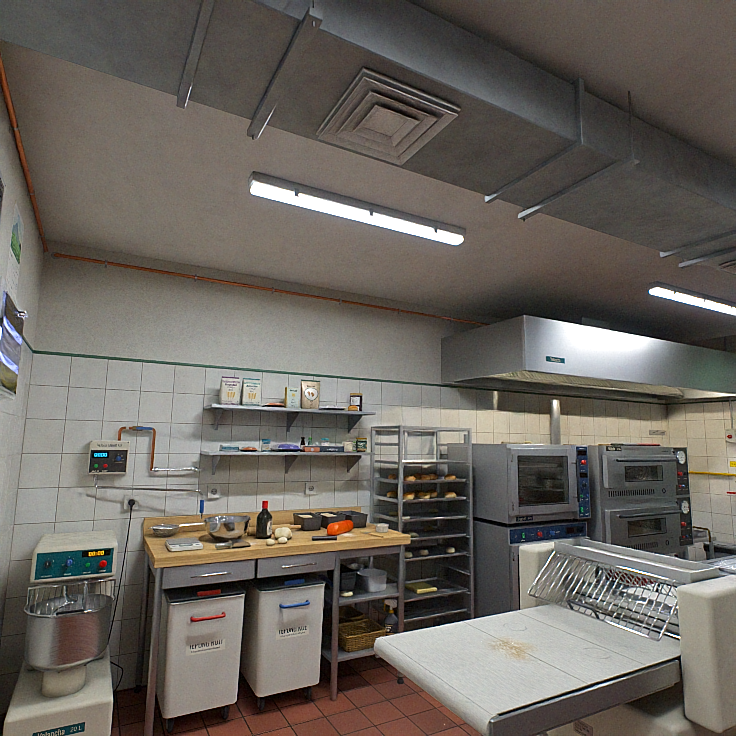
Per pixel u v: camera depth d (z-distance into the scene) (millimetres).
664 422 5916
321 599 2960
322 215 2699
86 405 3095
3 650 2769
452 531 3969
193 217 2750
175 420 3332
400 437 3603
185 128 1962
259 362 3652
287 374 3744
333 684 2940
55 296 3083
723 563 2533
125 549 3068
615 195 1945
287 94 1408
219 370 3508
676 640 1569
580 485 3958
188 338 3432
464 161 1728
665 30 1462
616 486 4051
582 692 1242
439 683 1275
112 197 2536
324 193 2423
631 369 4119
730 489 5291
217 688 2641
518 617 1754
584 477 3988
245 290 3664
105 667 2642
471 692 1220
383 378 4139
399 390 4200
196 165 2226
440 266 3449
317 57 1270
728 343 5422
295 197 2354
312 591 2937
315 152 2111
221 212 2684
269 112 1452
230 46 1239
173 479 3284
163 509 3235
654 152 1813
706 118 1851
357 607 3718
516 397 4828
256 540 3019
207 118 1899
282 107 1463
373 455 3950
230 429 3497
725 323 4900
